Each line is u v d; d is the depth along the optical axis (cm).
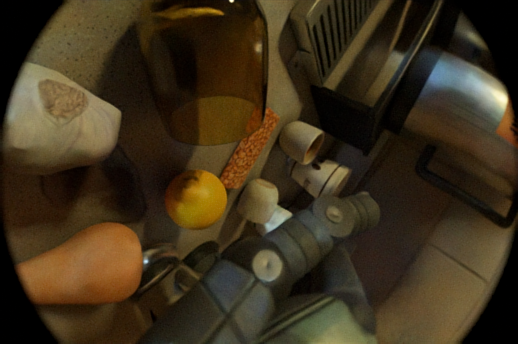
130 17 12.7
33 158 8.5
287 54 27.0
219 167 28.8
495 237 47.0
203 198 20.5
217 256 39.3
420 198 56.1
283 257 8.3
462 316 46.1
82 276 14.1
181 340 5.6
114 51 13.1
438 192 54.7
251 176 37.1
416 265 53.2
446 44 38.3
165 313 6.7
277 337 6.0
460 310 46.7
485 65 35.3
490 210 28.7
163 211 25.1
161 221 25.7
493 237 47.2
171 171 22.8
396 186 59.0
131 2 12.2
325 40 27.3
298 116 38.5
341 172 40.4
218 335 5.7
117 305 27.2
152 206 23.3
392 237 56.8
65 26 10.2
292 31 25.3
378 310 54.1
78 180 15.6
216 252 37.8
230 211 38.0
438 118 30.3
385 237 57.4
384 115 36.5
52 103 8.6
